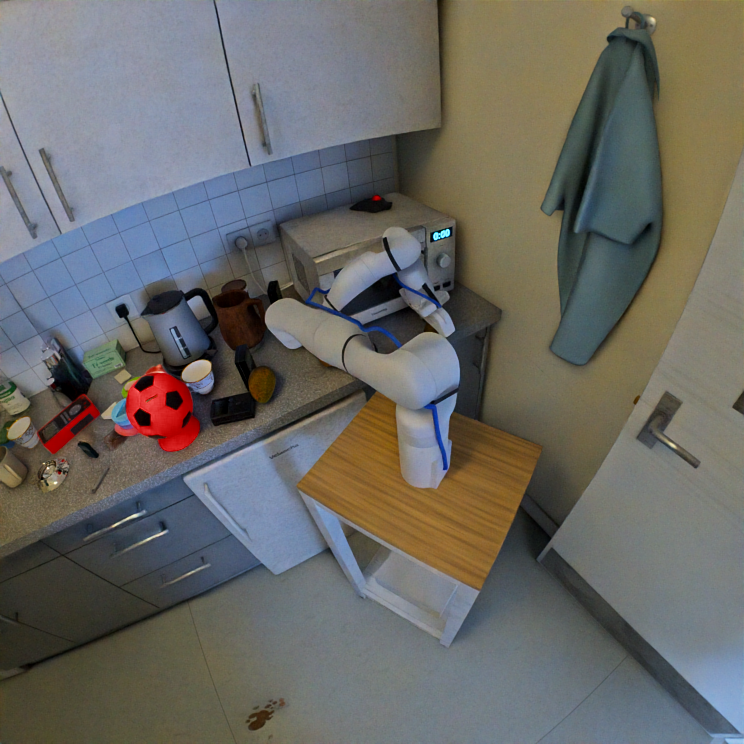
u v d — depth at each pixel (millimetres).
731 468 573
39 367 1045
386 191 1423
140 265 1088
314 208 1312
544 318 1075
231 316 1032
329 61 790
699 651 754
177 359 1055
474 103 931
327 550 1532
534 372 1212
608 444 1025
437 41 880
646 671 996
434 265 1177
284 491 1121
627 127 547
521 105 810
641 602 925
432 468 678
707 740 757
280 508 1160
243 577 1449
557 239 914
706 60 430
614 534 944
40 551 775
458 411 1490
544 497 1433
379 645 1226
